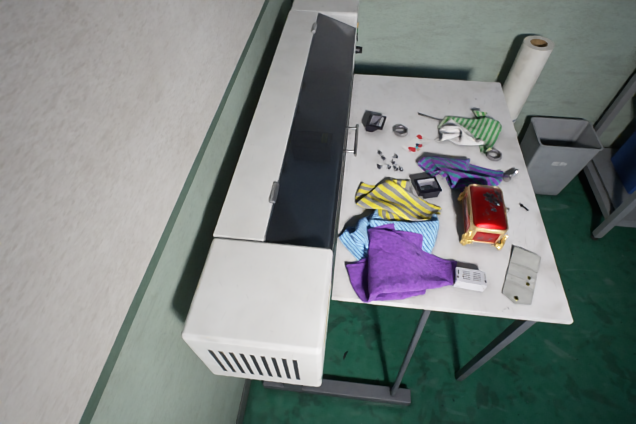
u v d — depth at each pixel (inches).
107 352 24.05
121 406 26.25
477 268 43.16
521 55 70.82
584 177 97.18
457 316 74.86
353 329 73.42
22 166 16.58
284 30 55.68
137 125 25.14
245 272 31.31
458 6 71.92
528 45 69.10
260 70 55.67
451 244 45.15
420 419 63.90
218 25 37.80
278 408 65.08
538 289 41.52
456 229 46.47
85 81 19.96
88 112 20.40
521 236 45.78
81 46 19.45
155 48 26.52
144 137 26.12
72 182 19.67
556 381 67.39
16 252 16.66
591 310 75.40
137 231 26.30
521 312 39.93
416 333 48.59
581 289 78.18
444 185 50.87
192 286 37.09
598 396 65.85
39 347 18.44
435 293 41.32
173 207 31.47
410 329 73.33
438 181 51.31
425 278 41.41
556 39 74.71
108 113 22.06
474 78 83.37
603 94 82.89
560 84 82.18
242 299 29.86
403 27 76.27
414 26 75.86
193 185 35.16
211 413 46.82
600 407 64.80
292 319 28.83
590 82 81.03
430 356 70.20
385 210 47.13
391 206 46.90
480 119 57.51
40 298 18.24
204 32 34.57
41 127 17.40
